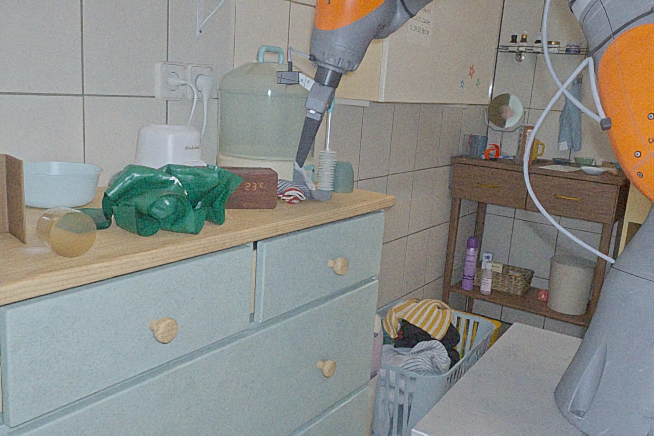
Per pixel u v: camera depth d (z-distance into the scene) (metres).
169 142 1.177
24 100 1.089
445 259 2.801
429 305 2.048
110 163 1.256
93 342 0.782
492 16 2.248
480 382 0.877
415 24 1.792
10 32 1.049
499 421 0.777
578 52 2.607
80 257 0.779
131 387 0.849
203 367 0.959
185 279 0.894
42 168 1.106
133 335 0.833
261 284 1.046
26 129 1.101
